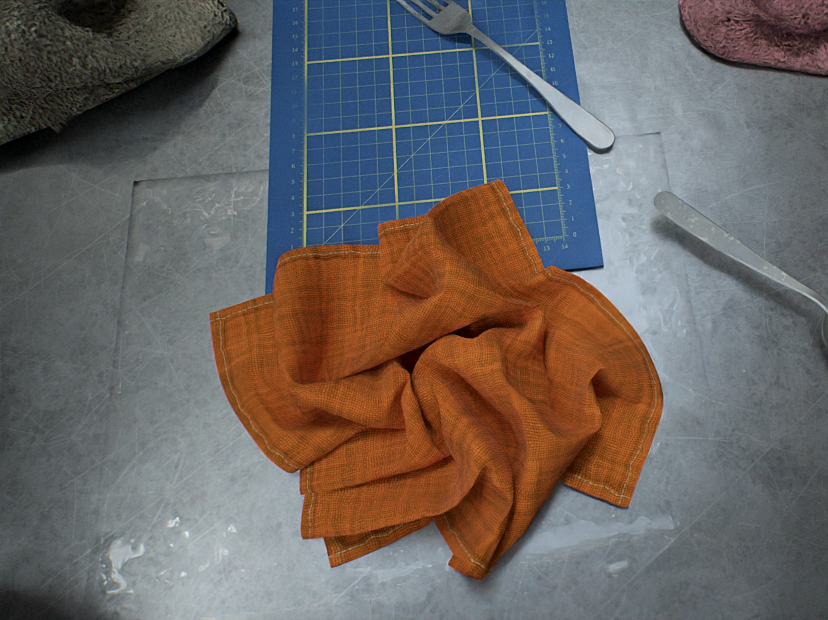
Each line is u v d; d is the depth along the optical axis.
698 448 0.400
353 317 0.420
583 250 0.438
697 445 0.400
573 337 0.406
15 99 0.444
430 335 0.392
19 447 0.394
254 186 0.452
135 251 0.435
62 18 0.425
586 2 0.508
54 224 0.440
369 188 0.450
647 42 0.497
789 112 0.479
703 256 0.441
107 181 0.451
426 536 0.381
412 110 0.470
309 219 0.441
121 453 0.394
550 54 0.488
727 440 0.402
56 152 0.458
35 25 0.414
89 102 0.458
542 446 0.361
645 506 0.388
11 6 0.411
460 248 0.431
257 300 0.422
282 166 0.454
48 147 0.459
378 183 0.451
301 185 0.450
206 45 0.473
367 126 0.465
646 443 0.399
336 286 0.423
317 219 0.442
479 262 0.431
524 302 0.403
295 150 0.458
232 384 0.403
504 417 0.390
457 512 0.380
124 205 0.446
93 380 0.407
